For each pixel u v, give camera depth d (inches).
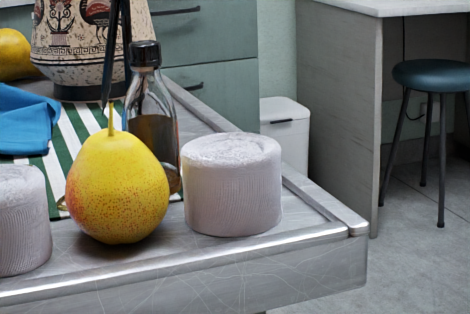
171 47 78.35
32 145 25.41
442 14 113.22
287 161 101.04
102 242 18.78
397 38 111.53
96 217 18.07
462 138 121.47
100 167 18.14
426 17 112.32
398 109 118.89
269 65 108.63
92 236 18.61
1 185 17.89
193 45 79.14
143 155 18.67
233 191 18.86
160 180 18.76
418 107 120.21
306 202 21.17
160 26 77.25
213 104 81.94
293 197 21.56
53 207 21.17
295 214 20.42
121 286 17.04
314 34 102.50
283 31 107.83
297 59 108.87
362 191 96.36
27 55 35.86
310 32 103.55
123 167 18.18
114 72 31.31
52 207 21.17
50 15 30.54
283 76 109.94
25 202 17.39
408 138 121.27
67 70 30.75
